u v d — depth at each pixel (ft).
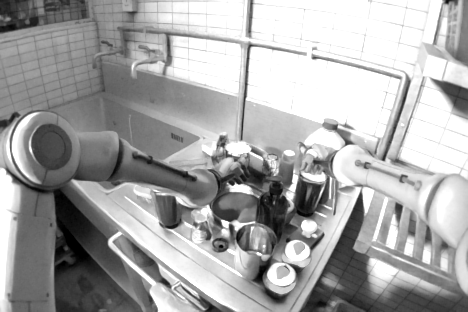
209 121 3.863
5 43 3.440
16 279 0.652
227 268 2.001
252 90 3.303
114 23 4.382
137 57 4.366
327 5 2.339
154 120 4.293
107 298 4.236
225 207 2.563
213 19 3.185
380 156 2.536
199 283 1.856
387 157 2.567
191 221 2.418
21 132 0.755
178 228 2.333
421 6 1.861
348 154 1.595
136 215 2.428
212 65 3.504
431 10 1.788
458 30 1.021
